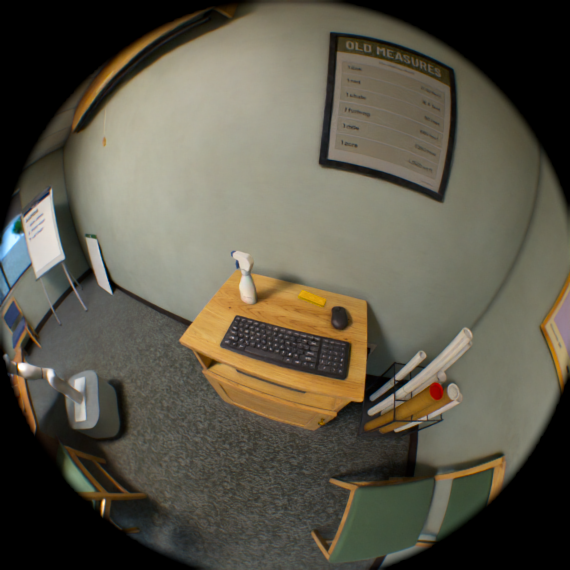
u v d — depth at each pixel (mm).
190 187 693
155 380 1071
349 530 212
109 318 1402
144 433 728
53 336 902
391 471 664
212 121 477
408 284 693
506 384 295
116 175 709
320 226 669
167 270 1117
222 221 770
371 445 850
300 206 642
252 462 768
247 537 302
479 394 449
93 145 528
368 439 888
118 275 1517
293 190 610
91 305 1472
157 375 1107
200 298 1181
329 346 564
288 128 464
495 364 417
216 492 556
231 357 534
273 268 854
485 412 348
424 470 494
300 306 724
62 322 1117
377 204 551
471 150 267
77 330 1142
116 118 408
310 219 663
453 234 493
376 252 661
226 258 897
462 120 209
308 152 507
